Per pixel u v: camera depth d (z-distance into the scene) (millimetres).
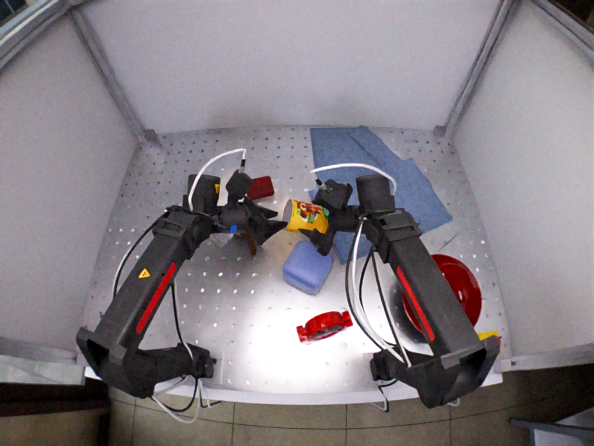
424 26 686
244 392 657
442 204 901
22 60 460
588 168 423
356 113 1029
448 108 964
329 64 842
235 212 548
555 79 476
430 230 856
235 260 830
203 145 1060
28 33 435
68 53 611
